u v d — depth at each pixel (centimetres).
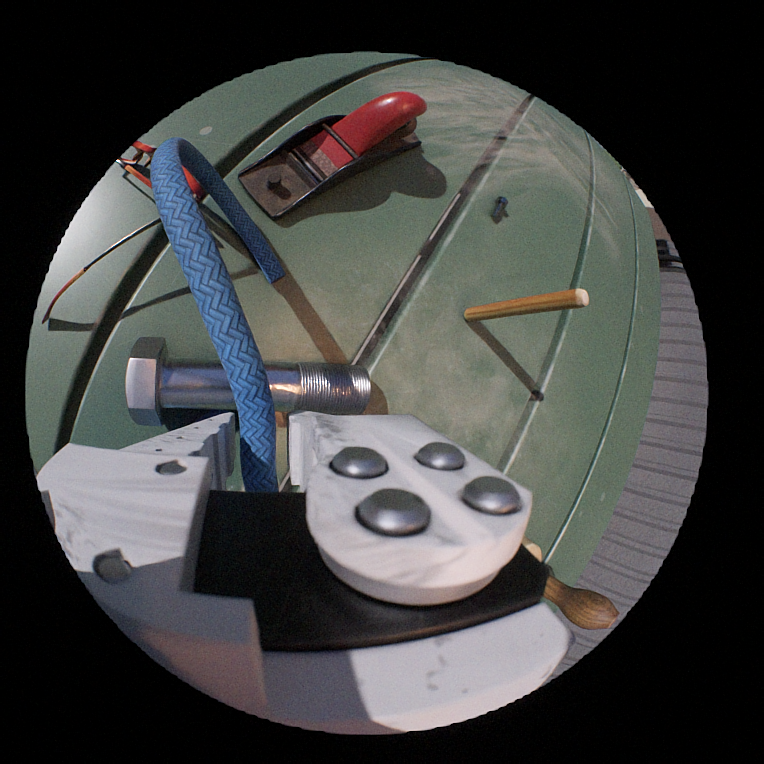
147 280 15.2
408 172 20.4
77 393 14.9
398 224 20.5
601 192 31.5
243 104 15.3
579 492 31.6
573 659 79.4
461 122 21.9
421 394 22.0
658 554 79.6
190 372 14.0
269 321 18.1
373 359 20.9
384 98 13.9
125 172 12.9
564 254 27.1
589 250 29.1
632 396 34.7
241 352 7.8
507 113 24.2
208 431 7.6
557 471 28.5
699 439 84.2
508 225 24.1
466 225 22.5
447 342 22.4
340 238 19.1
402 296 22.9
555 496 28.9
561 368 27.4
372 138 16.0
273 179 15.8
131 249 14.5
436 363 22.2
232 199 14.6
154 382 12.7
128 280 15.2
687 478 85.0
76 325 13.5
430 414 22.4
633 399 35.0
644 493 110.7
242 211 15.3
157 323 15.7
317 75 16.7
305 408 16.7
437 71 20.6
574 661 75.9
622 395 33.3
